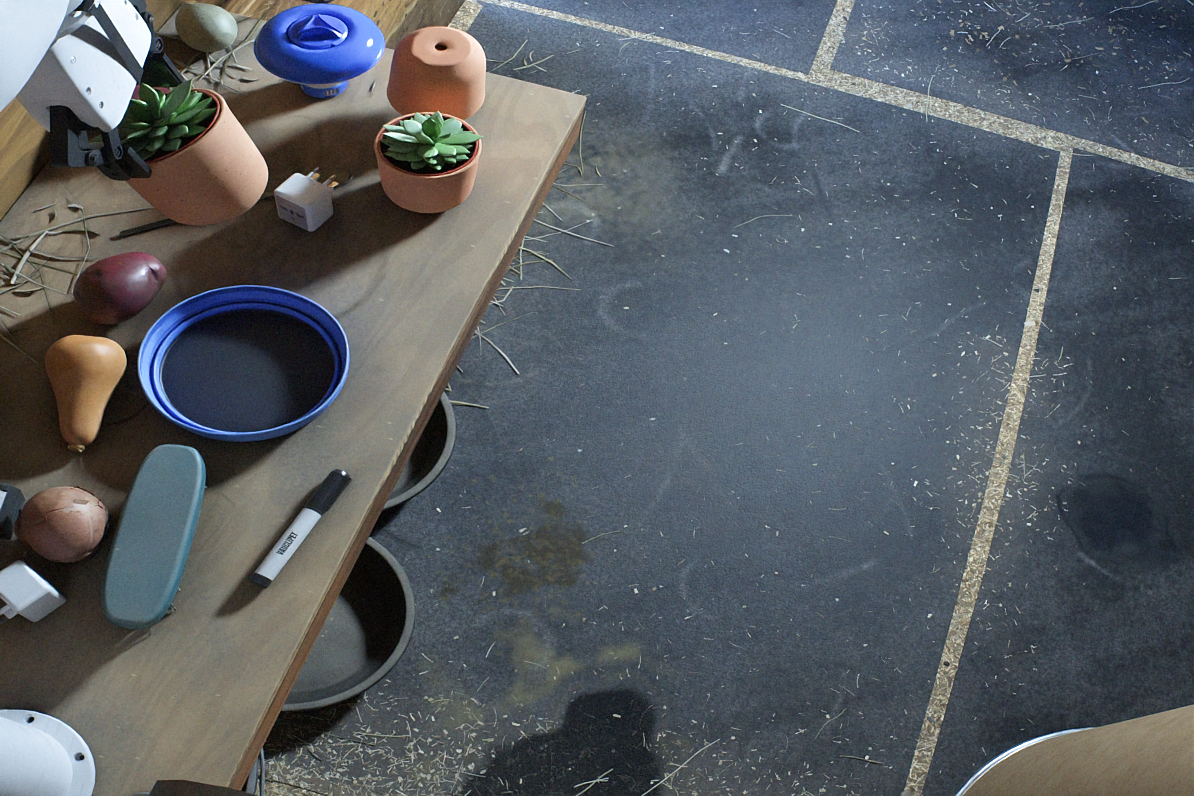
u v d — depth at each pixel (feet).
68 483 3.469
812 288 7.437
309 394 3.680
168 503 3.308
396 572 5.980
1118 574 6.682
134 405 3.616
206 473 3.533
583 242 7.430
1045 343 7.419
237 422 3.609
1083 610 6.551
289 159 4.130
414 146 3.795
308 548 3.453
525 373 6.939
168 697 3.194
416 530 6.403
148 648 3.255
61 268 3.825
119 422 3.583
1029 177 8.091
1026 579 6.613
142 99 2.743
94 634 3.257
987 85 8.491
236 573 3.392
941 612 6.467
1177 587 6.676
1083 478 6.970
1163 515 6.901
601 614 6.277
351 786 5.702
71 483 3.470
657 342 7.131
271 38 3.986
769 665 6.228
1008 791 5.396
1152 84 8.714
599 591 6.339
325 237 3.985
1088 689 6.320
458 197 3.964
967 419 7.088
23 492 3.438
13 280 3.776
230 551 3.423
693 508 6.630
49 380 3.625
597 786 5.826
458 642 6.124
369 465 3.601
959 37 8.713
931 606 6.479
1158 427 7.201
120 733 3.129
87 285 3.565
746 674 6.191
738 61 8.340
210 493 3.503
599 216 7.541
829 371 7.154
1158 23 9.086
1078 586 6.621
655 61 8.251
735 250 7.519
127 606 3.150
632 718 6.017
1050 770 5.175
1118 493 6.940
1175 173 8.283
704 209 7.652
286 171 4.103
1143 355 7.456
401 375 3.761
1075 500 6.888
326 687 5.889
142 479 3.334
